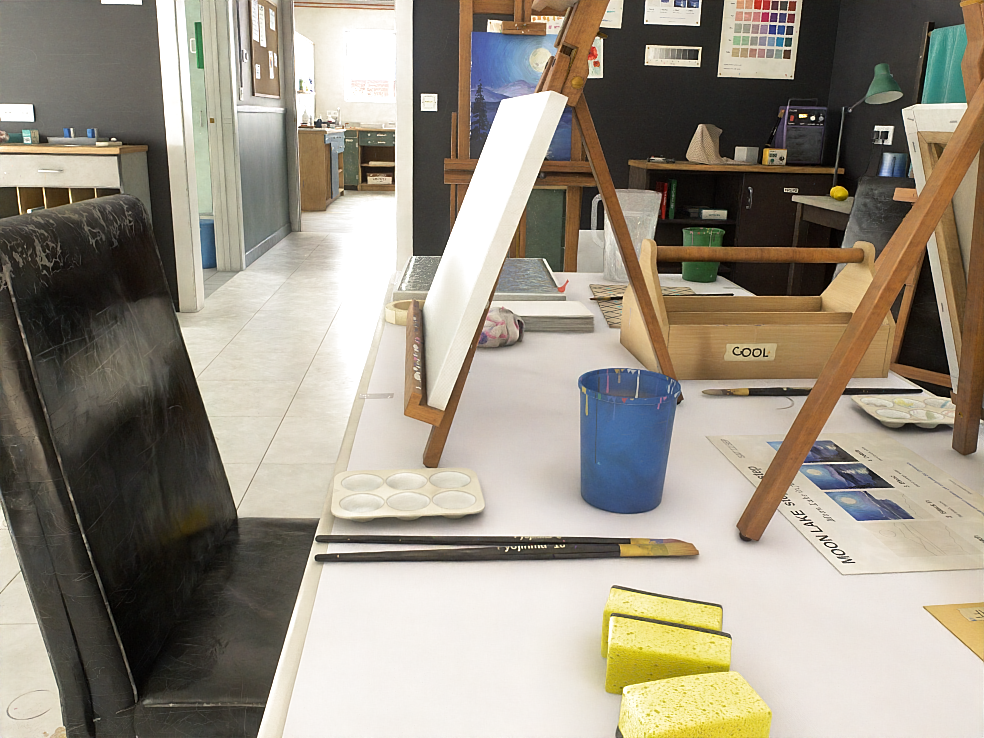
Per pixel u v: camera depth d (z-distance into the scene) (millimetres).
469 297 774
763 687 518
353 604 595
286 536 1226
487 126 3311
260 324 4469
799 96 4578
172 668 930
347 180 12520
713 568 656
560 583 627
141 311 1069
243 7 5968
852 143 4325
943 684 524
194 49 7026
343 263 6373
